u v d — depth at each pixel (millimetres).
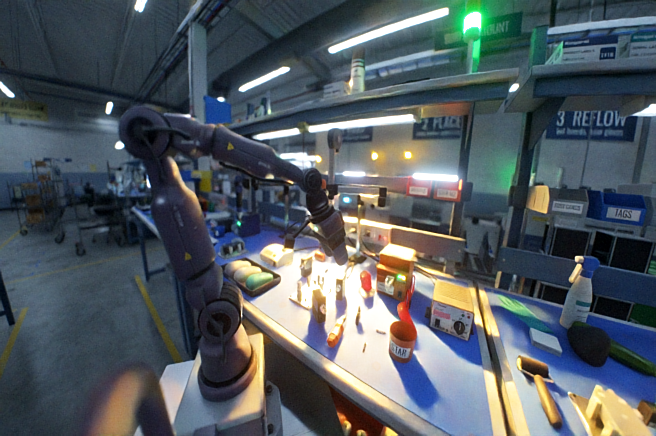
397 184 978
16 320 1351
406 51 5161
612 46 388
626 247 924
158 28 4304
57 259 2514
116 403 87
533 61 652
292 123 1000
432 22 4058
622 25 1756
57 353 1185
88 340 1353
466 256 1257
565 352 464
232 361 352
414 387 391
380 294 737
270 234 1407
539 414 326
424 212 3110
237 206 1006
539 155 2789
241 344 377
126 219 3234
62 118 6148
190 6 2443
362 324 574
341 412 1132
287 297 681
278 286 746
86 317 1574
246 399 350
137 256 2946
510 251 752
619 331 525
